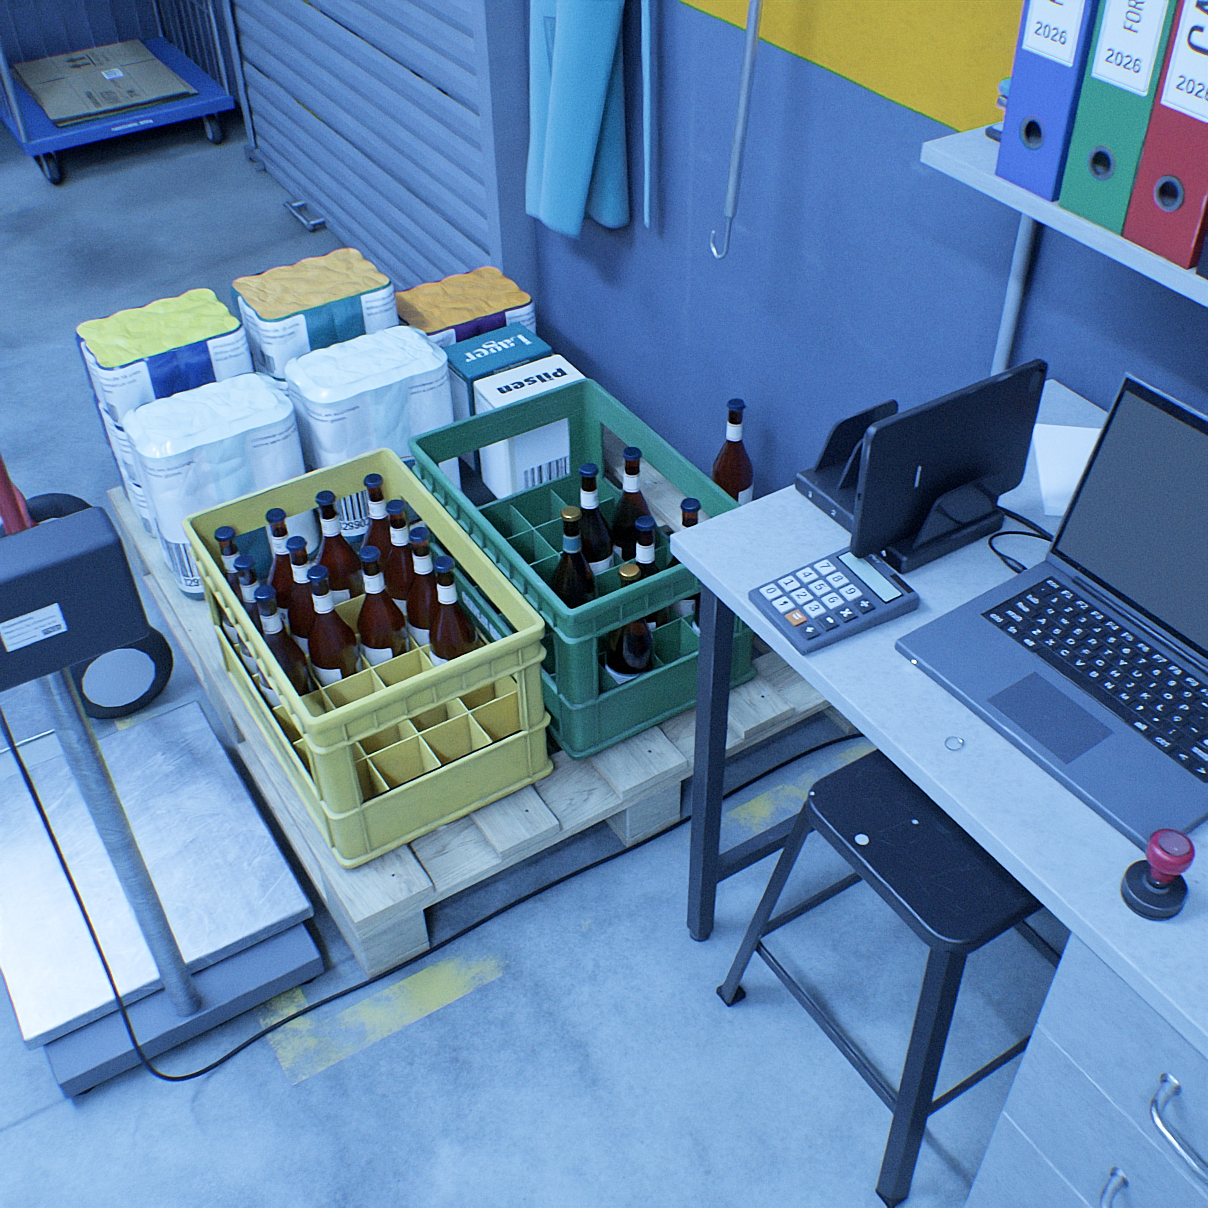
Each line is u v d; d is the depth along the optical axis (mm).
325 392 2237
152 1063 1813
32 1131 1737
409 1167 1700
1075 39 1144
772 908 1699
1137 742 1213
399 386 2287
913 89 1739
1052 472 1541
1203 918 1084
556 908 2003
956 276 1801
